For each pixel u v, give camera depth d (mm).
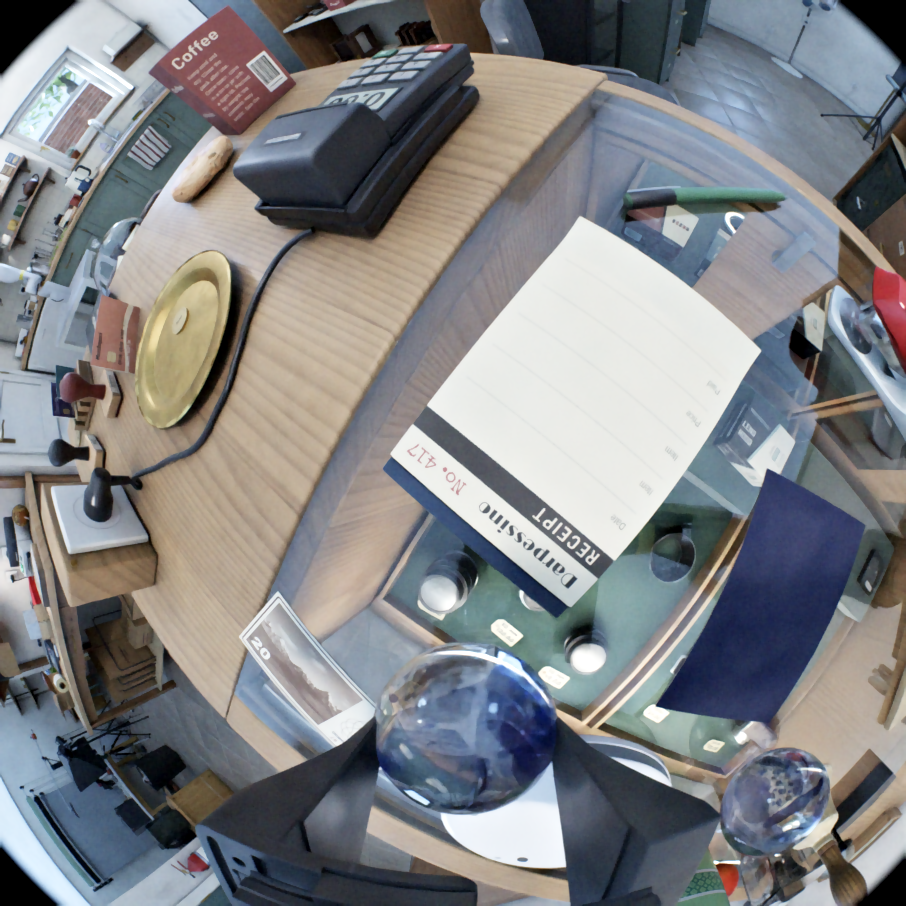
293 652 177
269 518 181
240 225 200
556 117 142
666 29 395
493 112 151
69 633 695
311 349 175
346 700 169
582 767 69
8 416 685
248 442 185
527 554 137
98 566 155
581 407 133
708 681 121
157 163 1069
